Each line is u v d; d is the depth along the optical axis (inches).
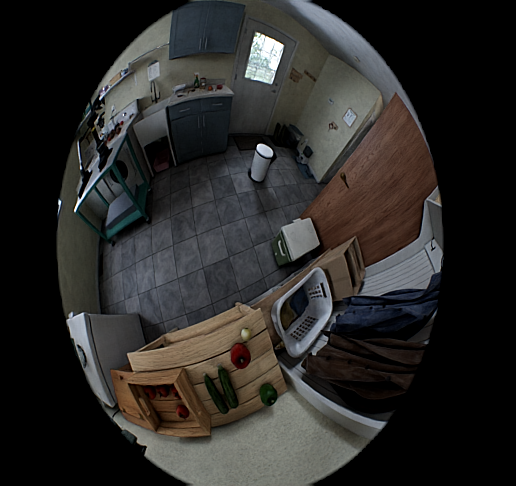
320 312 29.31
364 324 11.18
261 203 64.51
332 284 30.17
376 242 25.55
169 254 44.27
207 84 38.27
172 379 8.87
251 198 63.75
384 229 21.00
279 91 55.25
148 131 29.19
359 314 12.93
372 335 9.80
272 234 60.51
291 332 29.81
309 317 33.79
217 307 44.14
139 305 32.80
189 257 46.68
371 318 10.05
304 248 45.83
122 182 20.05
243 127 77.65
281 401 13.13
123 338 15.82
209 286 45.73
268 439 6.04
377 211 22.71
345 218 37.98
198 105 35.28
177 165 58.40
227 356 15.39
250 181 67.44
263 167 59.60
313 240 48.64
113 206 27.82
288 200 71.19
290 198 72.32
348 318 15.14
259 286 51.15
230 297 46.71
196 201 54.89
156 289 38.19
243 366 12.84
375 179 20.01
